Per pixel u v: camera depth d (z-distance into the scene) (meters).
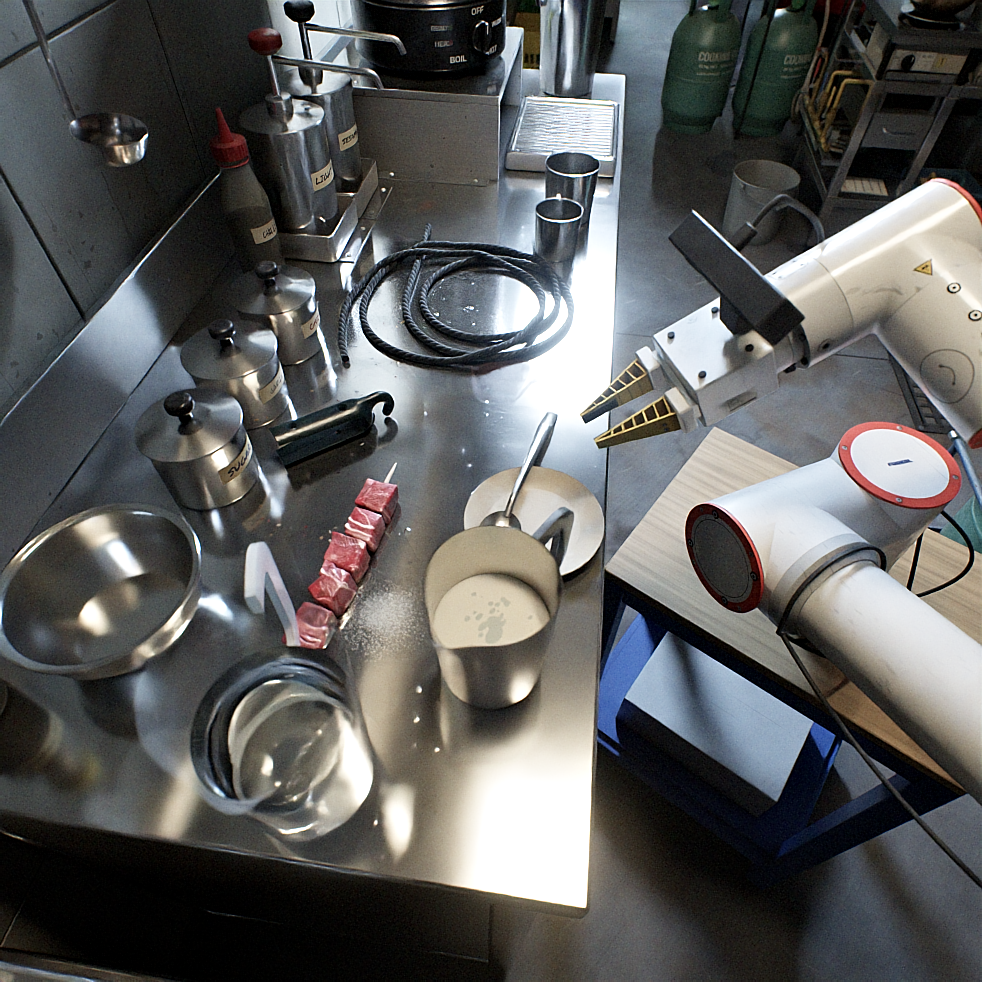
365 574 0.588
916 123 2.138
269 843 0.451
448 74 1.020
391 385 0.748
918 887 1.185
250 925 1.137
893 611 0.534
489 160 1.039
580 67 1.246
